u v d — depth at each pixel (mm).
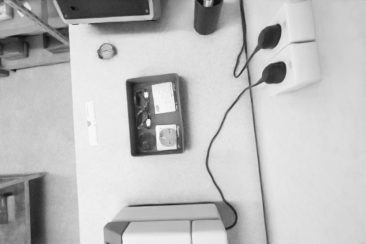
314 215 245
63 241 1420
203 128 435
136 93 455
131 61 465
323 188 223
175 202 434
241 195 416
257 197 412
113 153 459
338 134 194
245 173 418
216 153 428
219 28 442
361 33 159
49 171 1465
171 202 435
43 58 1411
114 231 324
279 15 233
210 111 435
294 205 293
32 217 1463
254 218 410
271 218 387
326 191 219
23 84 1535
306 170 253
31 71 1532
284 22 223
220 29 442
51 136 1479
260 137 406
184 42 451
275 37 237
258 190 412
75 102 479
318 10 205
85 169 466
